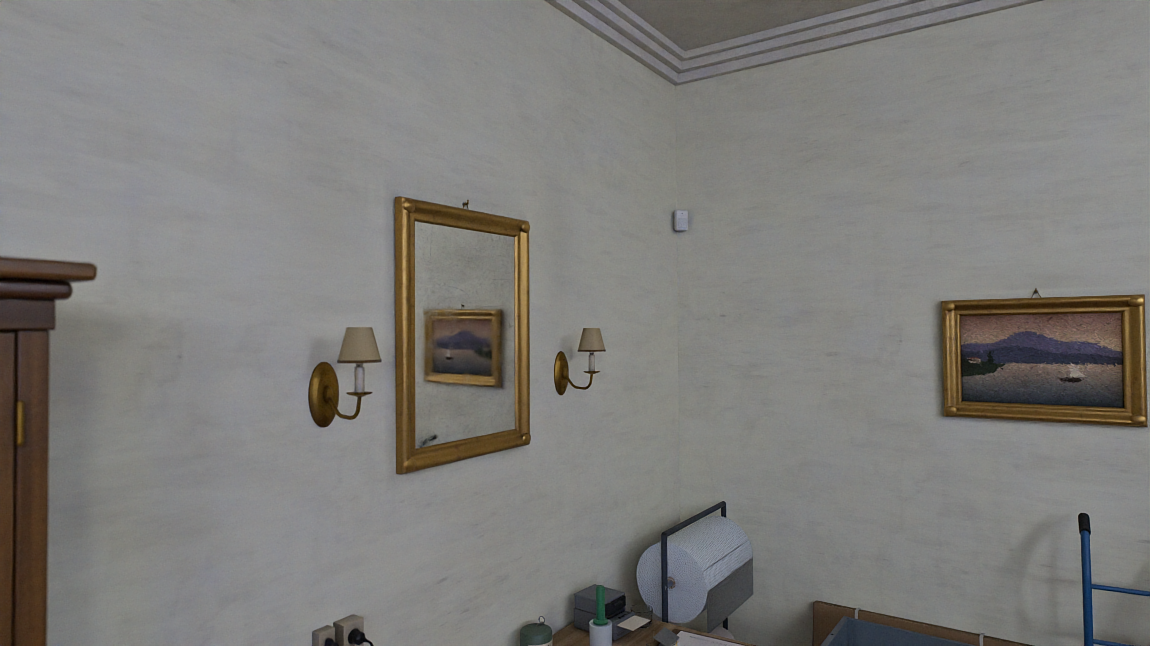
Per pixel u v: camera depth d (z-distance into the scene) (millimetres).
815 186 3106
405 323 1962
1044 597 2627
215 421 1552
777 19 3035
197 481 1518
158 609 1451
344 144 1847
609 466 2922
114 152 1396
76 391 1335
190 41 1522
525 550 2450
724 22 3058
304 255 1742
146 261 1440
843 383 3032
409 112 2036
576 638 2505
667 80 3415
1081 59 2577
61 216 1320
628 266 3080
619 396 2999
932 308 2841
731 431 3316
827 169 3077
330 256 1805
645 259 3211
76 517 1333
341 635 1776
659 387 3306
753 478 3255
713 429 3367
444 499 2128
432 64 2116
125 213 1410
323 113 1795
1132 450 2487
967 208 2775
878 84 2963
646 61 3177
